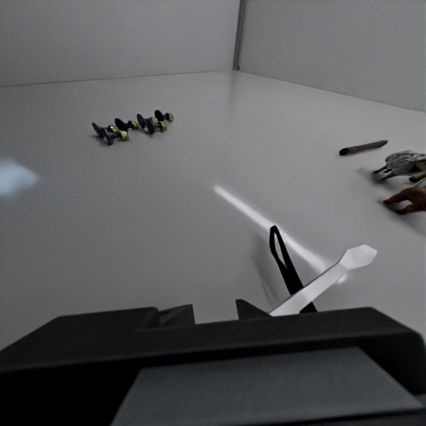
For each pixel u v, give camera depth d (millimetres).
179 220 171
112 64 544
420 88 441
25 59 441
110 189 197
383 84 484
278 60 641
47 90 449
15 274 128
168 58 616
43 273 130
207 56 686
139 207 180
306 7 495
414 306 125
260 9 578
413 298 129
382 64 461
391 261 150
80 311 114
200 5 544
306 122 373
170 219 171
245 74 731
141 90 488
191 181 214
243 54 724
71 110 360
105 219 167
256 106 434
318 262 146
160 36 553
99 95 439
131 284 127
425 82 429
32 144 258
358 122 387
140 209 178
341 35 481
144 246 149
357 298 127
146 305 118
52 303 116
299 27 535
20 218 164
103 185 202
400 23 400
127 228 161
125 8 463
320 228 172
